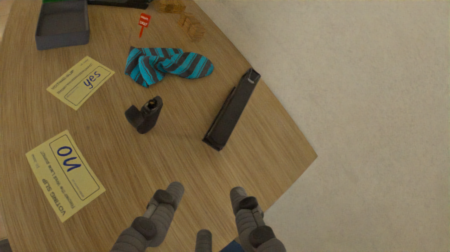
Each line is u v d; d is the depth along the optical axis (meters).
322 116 0.444
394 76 0.301
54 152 0.185
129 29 0.369
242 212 0.130
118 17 0.373
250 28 0.513
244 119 0.392
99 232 0.172
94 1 0.347
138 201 0.216
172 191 0.152
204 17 0.565
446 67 0.213
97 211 0.183
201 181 0.275
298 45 0.435
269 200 0.315
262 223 0.113
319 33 0.389
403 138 0.314
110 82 0.281
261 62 0.524
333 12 0.349
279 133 0.426
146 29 0.396
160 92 0.323
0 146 0.141
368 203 0.398
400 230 0.338
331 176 0.462
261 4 0.465
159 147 0.270
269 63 0.507
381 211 0.374
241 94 0.333
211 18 0.602
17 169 0.147
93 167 0.207
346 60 0.366
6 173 0.135
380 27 0.290
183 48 0.421
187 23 0.439
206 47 0.469
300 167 0.401
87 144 0.216
